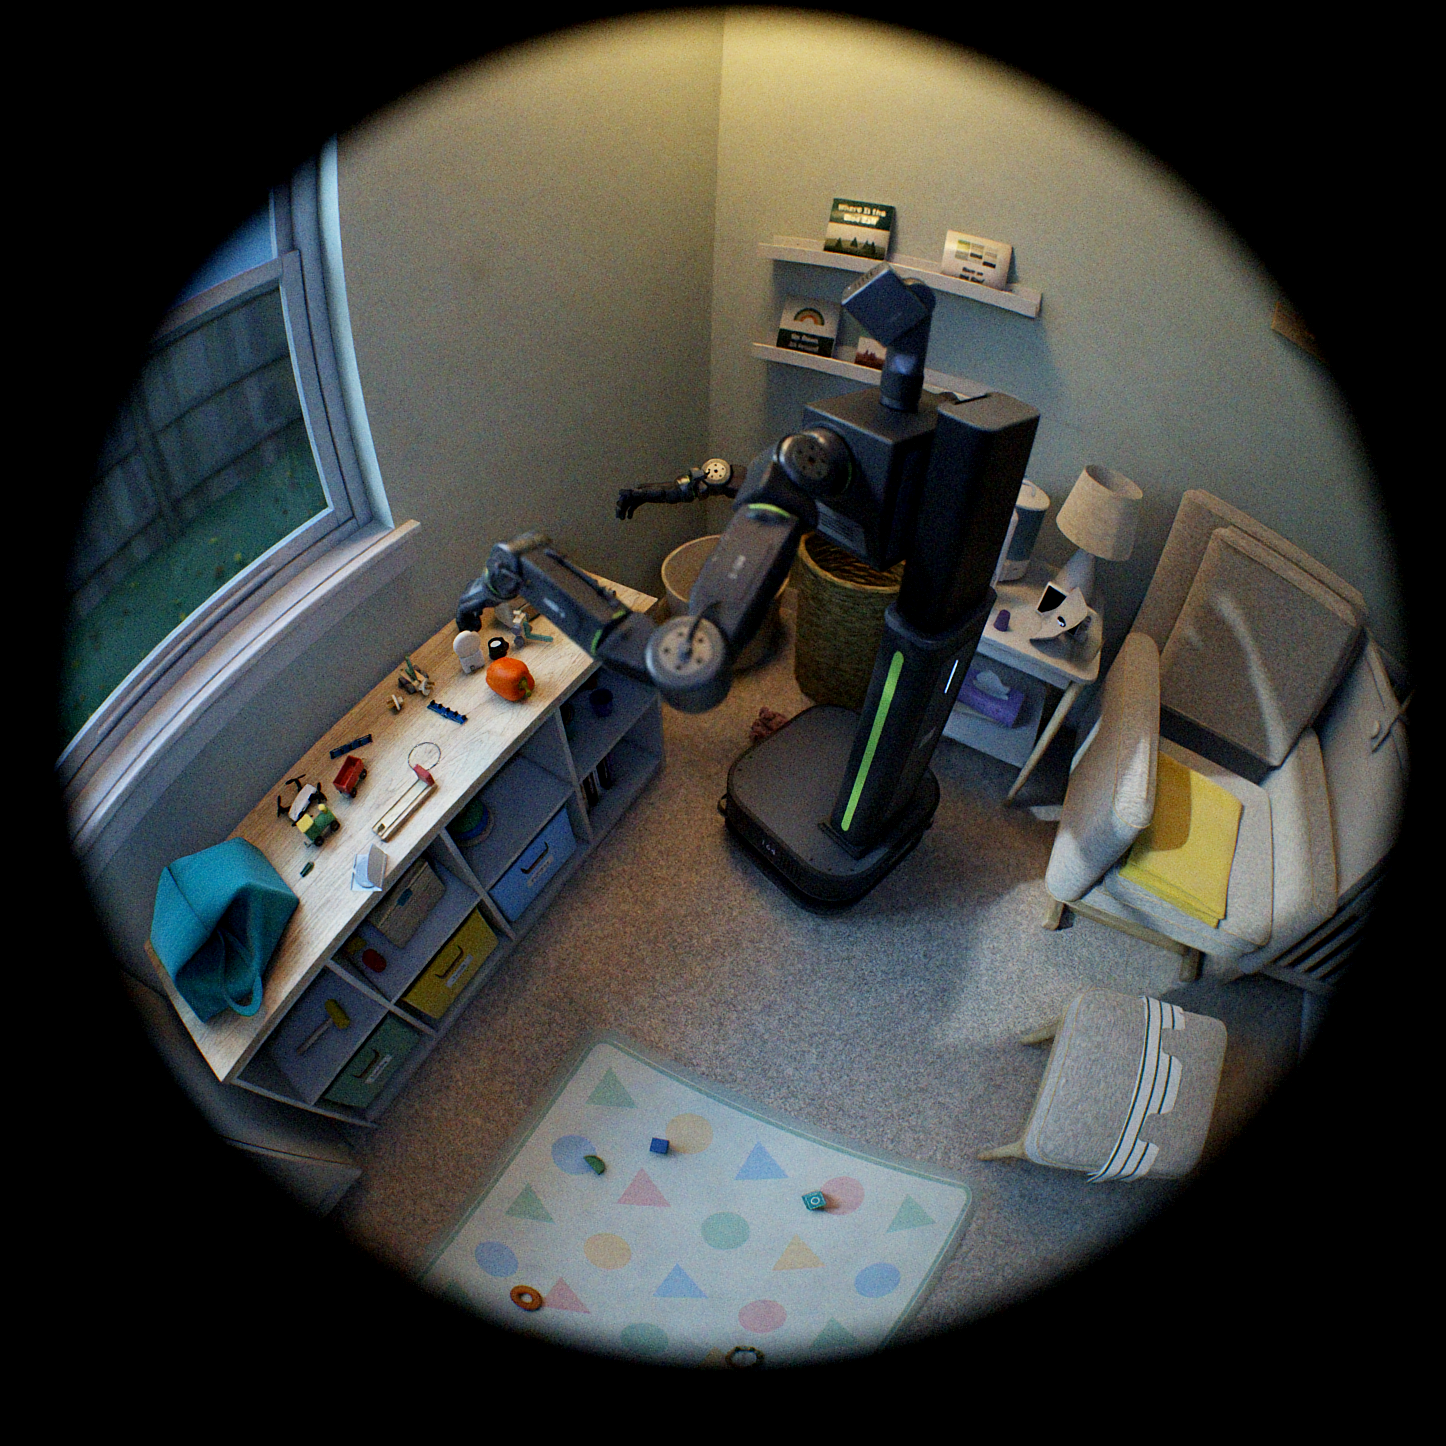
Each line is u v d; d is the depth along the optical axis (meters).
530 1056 1.219
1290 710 1.165
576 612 0.747
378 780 1.011
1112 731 1.276
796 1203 0.991
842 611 1.693
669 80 0.957
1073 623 1.358
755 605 0.742
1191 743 1.471
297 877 0.851
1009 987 1.365
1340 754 1.079
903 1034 1.295
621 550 1.863
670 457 1.880
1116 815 1.061
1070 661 1.363
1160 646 1.414
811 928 1.499
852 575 2.004
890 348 0.790
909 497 0.868
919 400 0.899
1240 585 1.135
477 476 1.224
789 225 1.383
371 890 0.859
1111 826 1.077
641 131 1.023
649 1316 0.754
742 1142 1.102
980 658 1.935
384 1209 0.846
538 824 1.301
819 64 0.948
